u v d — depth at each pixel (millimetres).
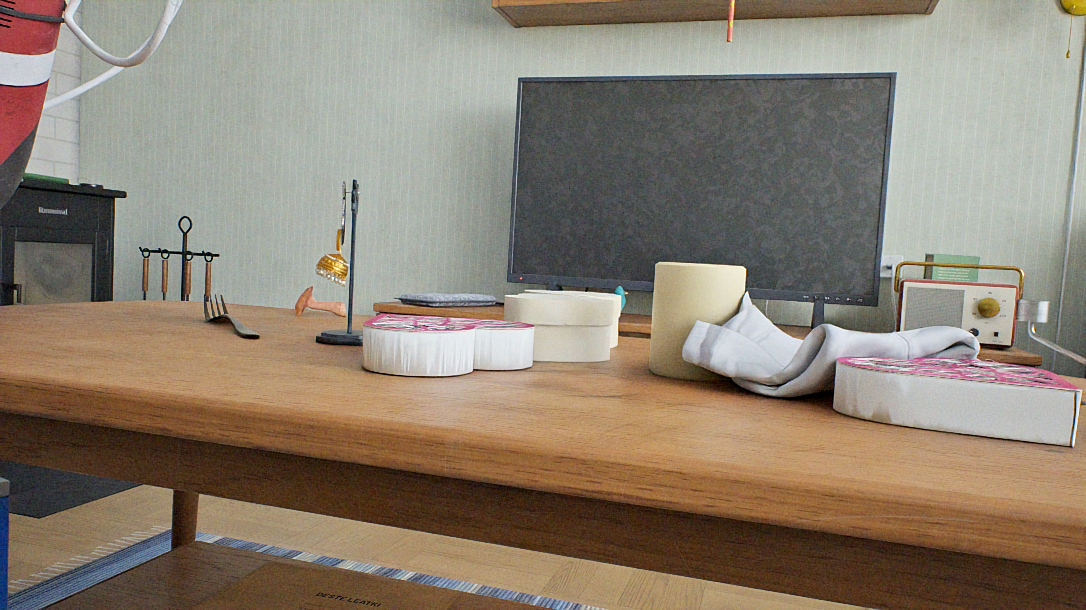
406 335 515
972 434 426
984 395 424
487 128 2316
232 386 447
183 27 2617
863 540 373
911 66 1977
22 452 527
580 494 351
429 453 371
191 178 2633
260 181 2554
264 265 2563
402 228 2411
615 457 346
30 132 766
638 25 2174
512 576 1456
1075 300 1894
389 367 518
